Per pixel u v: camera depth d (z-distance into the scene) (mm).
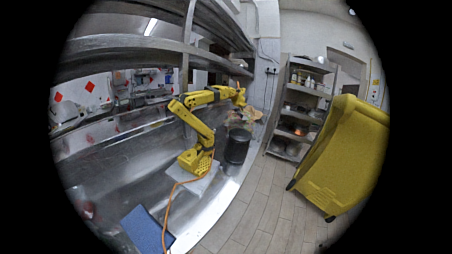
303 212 381
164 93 2448
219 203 167
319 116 714
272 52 846
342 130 277
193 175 229
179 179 208
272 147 1333
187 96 174
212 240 314
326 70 551
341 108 263
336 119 339
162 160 277
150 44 166
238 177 248
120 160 194
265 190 803
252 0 578
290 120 1335
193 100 174
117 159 183
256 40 897
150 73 2055
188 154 229
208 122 621
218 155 341
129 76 1729
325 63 525
